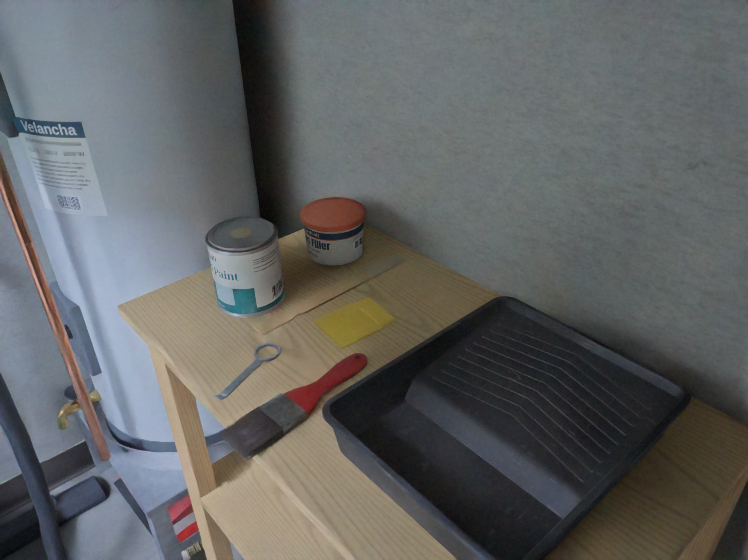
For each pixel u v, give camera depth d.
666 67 0.679
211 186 1.160
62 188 1.082
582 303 0.888
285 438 0.759
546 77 0.795
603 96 0.746
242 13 1.269
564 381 0.766
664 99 0.693
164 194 1.106
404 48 0.964
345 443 0.705
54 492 1.745
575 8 0.732
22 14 0.923
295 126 1.278
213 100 1.103
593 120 0.768
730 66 0.631
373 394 0.761
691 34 0.647
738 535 0.836
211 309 0.986
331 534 0.649
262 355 0.890
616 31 0.705
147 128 1.038
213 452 1.416
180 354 0.896
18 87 0.997
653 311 0.805
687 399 0.709
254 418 0.766
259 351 0.897
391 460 0.724
